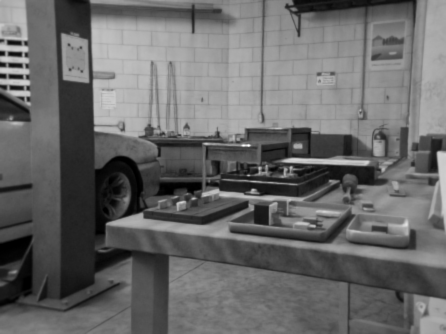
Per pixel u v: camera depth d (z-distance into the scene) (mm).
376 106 6141
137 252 681
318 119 6459
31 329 2409
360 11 6151
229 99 6979
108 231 674
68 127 2717
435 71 2005
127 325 2427
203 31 6878
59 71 2645
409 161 1854
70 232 2771
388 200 904
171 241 633
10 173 3261
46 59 2655
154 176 4871
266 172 935
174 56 6865
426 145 1408
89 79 2857
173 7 6465
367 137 6210
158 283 683
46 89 2672
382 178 1266
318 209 779
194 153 7004
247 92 6855
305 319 2514
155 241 643
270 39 6661
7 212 3274
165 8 6528
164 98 6898
